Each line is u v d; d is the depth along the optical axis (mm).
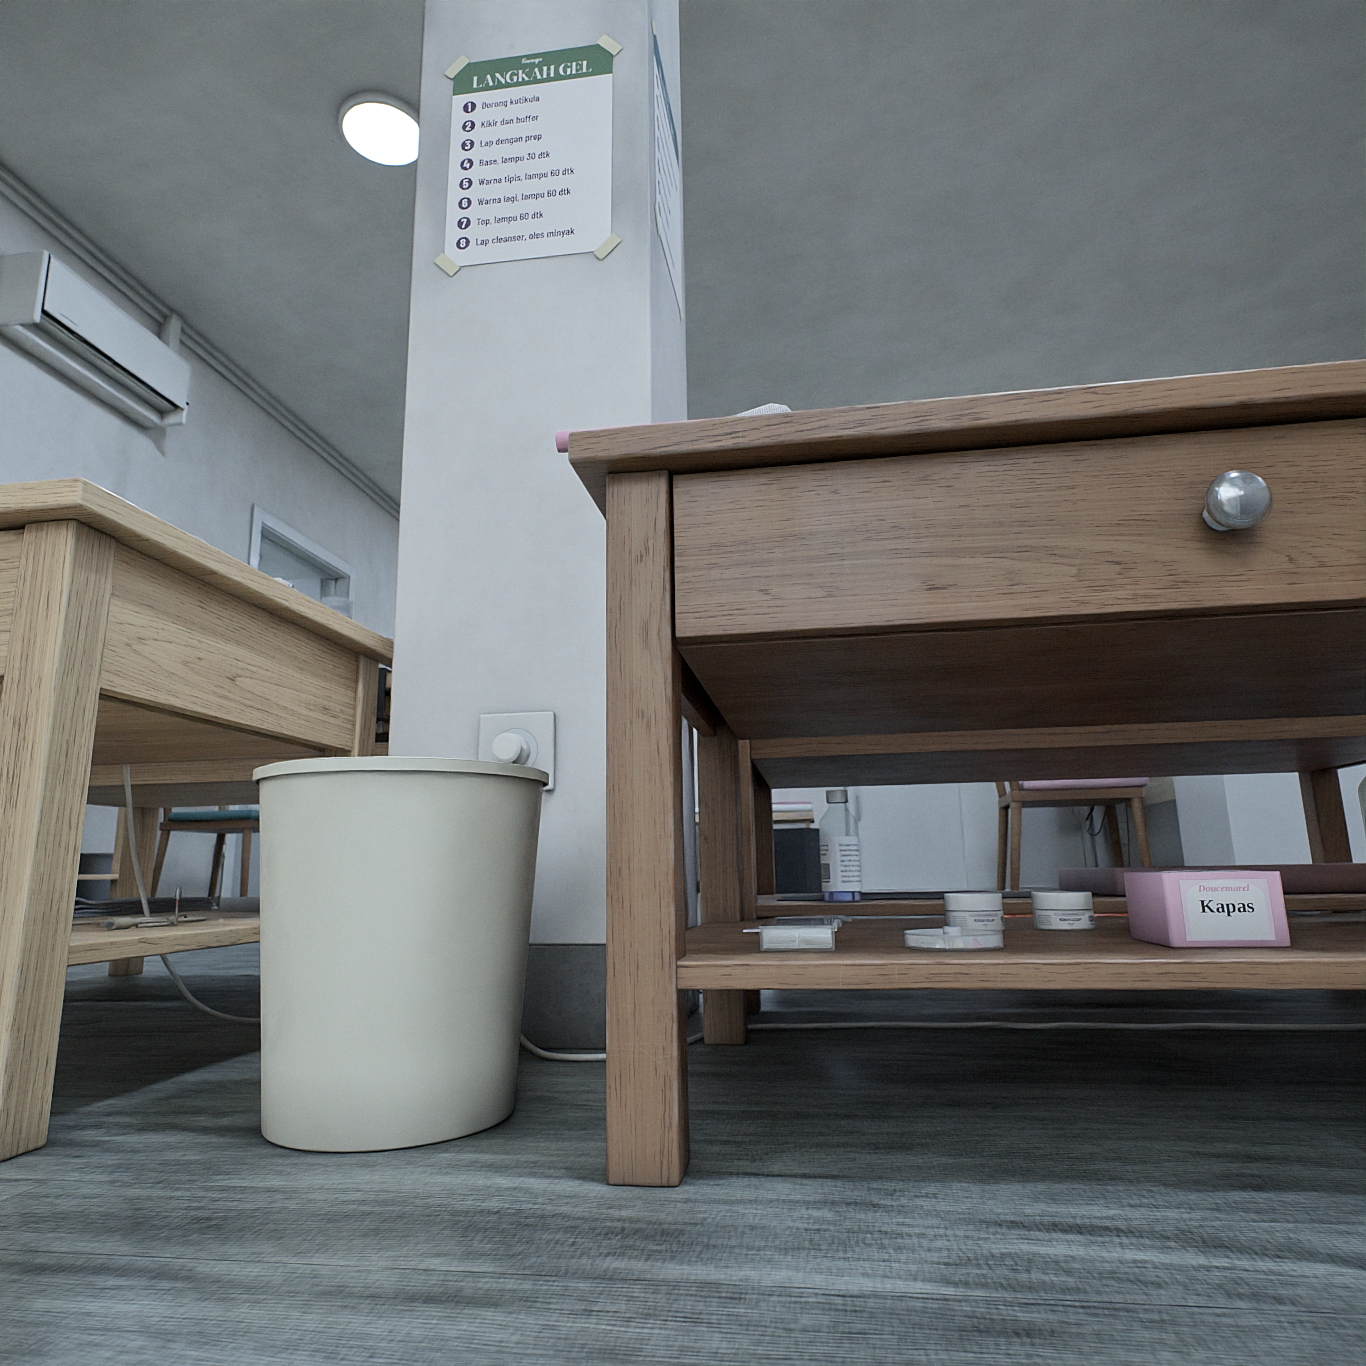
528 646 994
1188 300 4236
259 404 4871
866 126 3209
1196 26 2849
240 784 1367
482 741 970
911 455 568
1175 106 3148
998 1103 665
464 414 1065
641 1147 506
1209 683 734
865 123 3196
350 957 589
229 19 2766
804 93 3068
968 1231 433
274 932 614
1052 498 548
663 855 537
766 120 3175
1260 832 2521
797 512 571
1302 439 533
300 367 4653
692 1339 337
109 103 3056
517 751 931
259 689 864
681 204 1407
